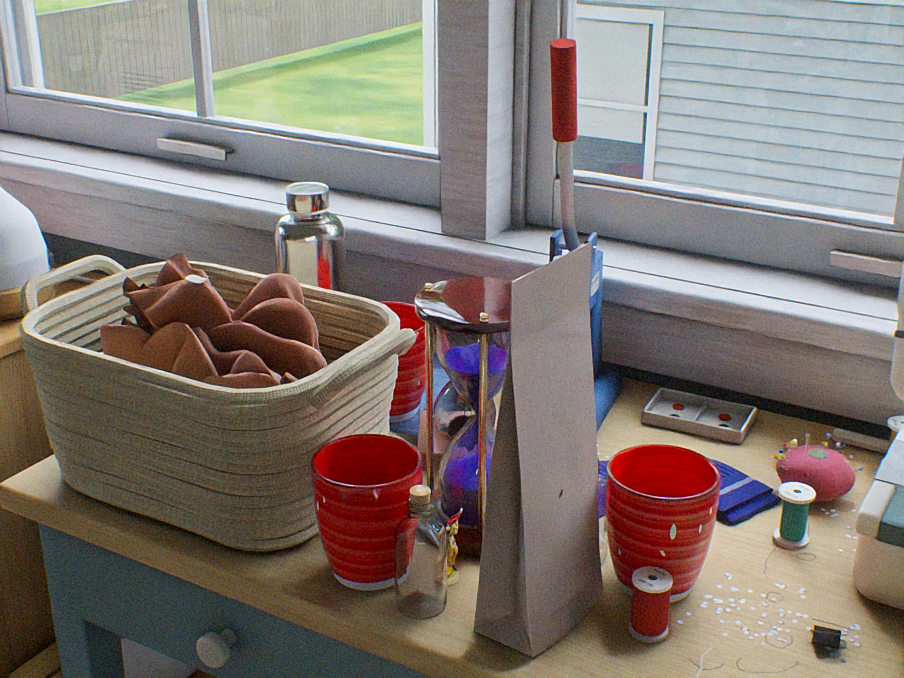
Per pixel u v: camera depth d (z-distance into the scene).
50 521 1.049
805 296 1.191
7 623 1.550
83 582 1.076
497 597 0.863
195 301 1.013
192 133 1.621
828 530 1.007
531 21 1.310
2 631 1.545
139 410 0.955
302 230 1.198
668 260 1.288
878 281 1.211
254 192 1.520
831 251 1.226
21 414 1.500
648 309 1.227
